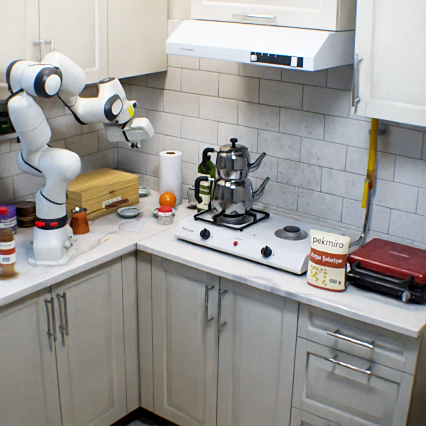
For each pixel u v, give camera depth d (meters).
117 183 3.103
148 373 3.016
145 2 2.993
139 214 3.102
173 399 2.964
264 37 2.388
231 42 2.433
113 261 2.783
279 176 2.982
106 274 2.777
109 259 2.703
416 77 2.189
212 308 2.700
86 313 2.722
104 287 2.777
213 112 3.108
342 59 2.390
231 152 2.714
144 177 3.451
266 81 2.906
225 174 2.736
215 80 3.059
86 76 2.822
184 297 2.776
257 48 2.361
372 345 2.268
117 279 2.823
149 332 2.947
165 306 2.862
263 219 2.843
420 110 2.207
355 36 2.434
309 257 2.442
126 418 3.164
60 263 2.573
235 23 2.533
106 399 2.918
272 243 2.607
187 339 2.824
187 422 2.947
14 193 3.062
